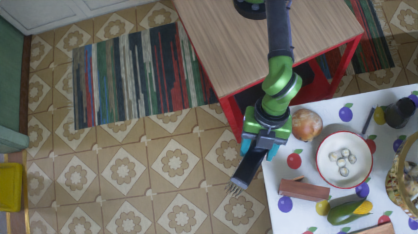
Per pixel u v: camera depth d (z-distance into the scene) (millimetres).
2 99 1932
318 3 1199
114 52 2177
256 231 1772
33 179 2049
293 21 1196
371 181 1034
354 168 1049
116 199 1933
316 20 1183
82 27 2279
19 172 2041
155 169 1943
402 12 1949
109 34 2225
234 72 1180
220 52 1208
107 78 2137
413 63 1859
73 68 2202
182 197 1879
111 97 2098
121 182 1954
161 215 1871
